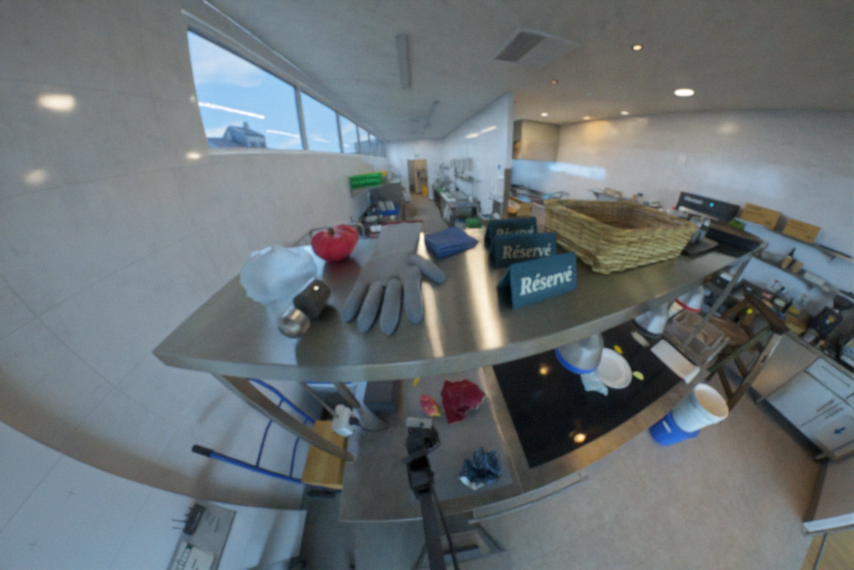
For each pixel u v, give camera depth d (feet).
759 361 1.775
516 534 2.079
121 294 0.849
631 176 8.617
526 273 0.750
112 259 0.786
